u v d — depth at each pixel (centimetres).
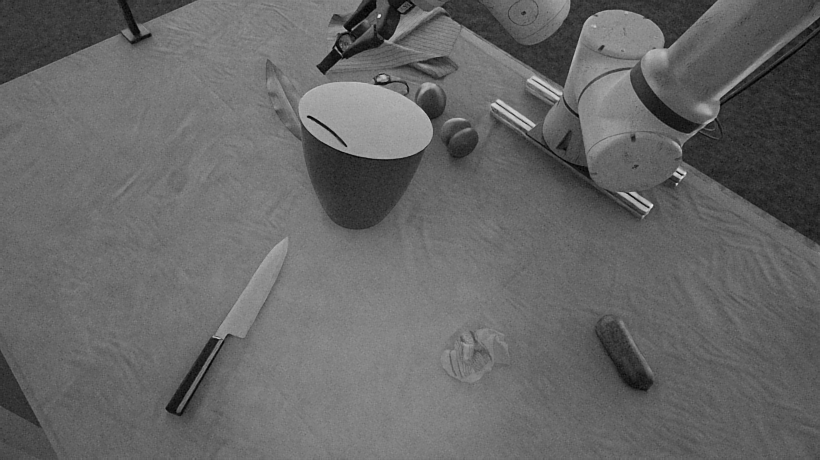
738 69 83.9
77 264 111.7
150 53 150.8
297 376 99.2
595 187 126.1
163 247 114.5
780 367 102.1
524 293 110.0
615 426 95.3
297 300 108.0
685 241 118.2
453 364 100.9
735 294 110.9
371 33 83.1
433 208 121.9
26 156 128.2
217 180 125.2
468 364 100.2
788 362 102.7
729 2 81.0
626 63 103.4
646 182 102.0
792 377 101.1
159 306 106.6
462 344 100.2
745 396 98.8
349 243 116.1
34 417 164.1
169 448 91.6
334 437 93.2
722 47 82.5
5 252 113.0
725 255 116.4
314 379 98.9
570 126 121.6
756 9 77.9
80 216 118.6
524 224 119.9
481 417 95.7
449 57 152.6
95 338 102.5
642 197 125.0
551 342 104.1
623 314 107.8
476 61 151.8
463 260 114.2
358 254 114.5
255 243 115.6
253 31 157.5
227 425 94.0
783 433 95.2
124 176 125.3
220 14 161.9
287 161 129.0
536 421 95.5
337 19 161.0
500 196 124.3
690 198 125.2
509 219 120.6
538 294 110.0
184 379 96.3
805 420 96.5
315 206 121.6
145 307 106.5
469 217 120.7
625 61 103.5
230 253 114.0
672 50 89.7
